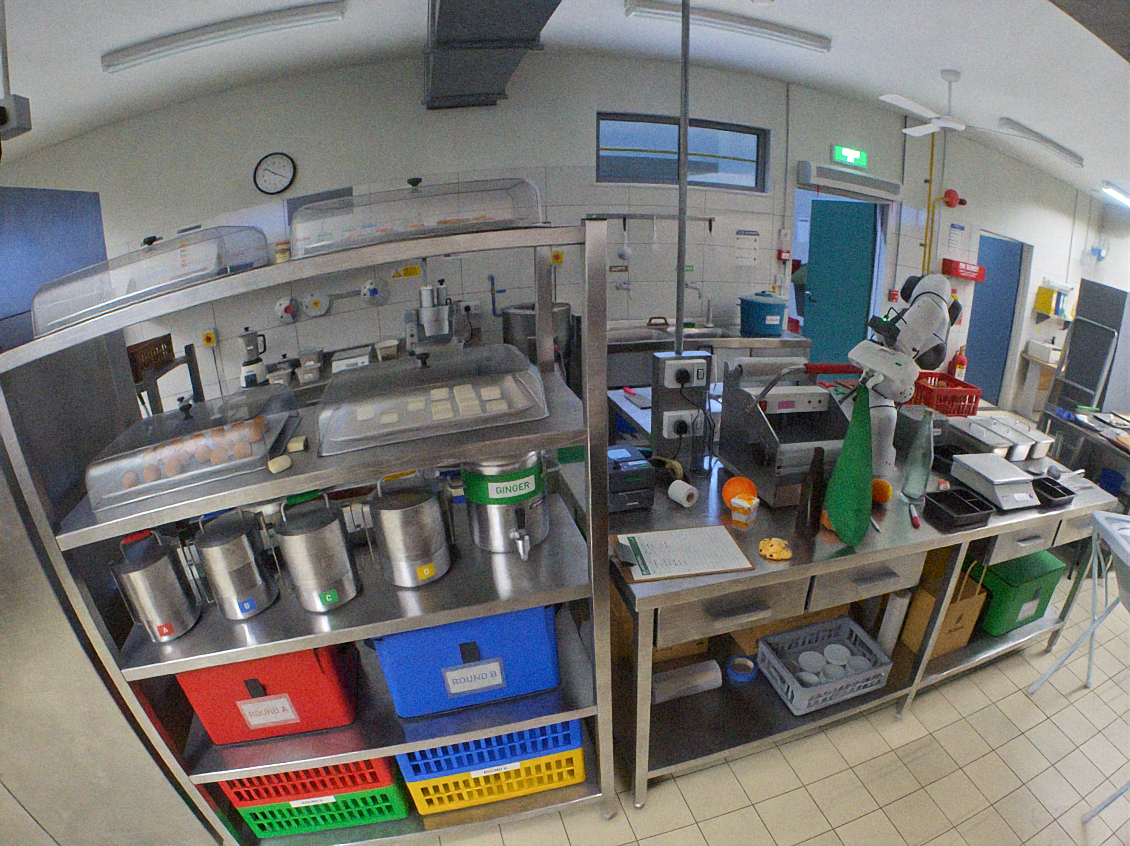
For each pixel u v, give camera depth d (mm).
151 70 1610
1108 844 1538
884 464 1959
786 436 1783
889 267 4604
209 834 1371
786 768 1986
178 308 707
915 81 2782
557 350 3656
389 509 1157
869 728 2128
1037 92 2277
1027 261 5077
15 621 849
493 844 1715
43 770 1046
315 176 2879
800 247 5838
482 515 1344
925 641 1932
